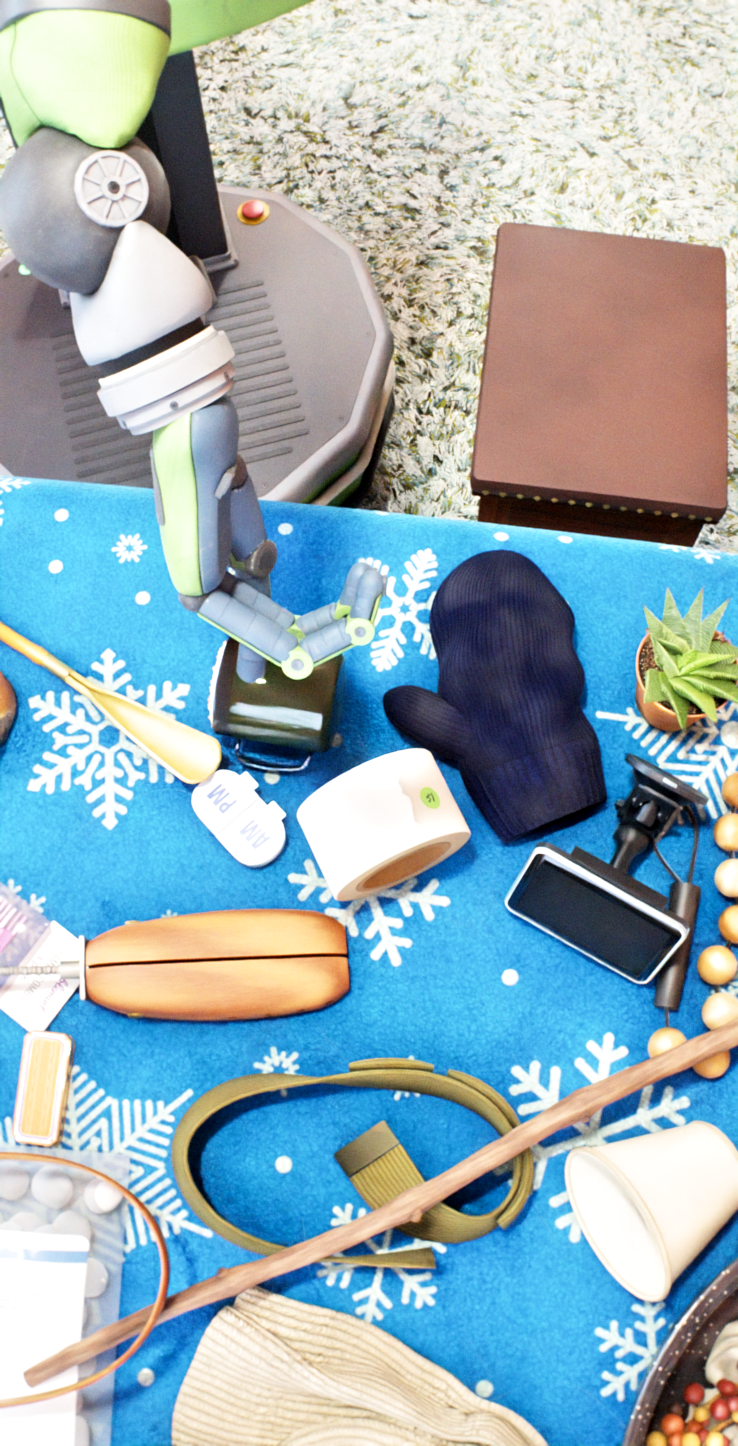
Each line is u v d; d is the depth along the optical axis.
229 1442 0.813
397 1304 0.865
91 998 0.910
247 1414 0.827
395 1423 0.827
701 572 1.072
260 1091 0.872
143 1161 0.904
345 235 2.015
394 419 1.878
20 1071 0.910
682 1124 0.907
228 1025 0.940
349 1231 0.812
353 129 2.114
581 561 1.076
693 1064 0.854
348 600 0.616
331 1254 0.814
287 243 1.693
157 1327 0.860
